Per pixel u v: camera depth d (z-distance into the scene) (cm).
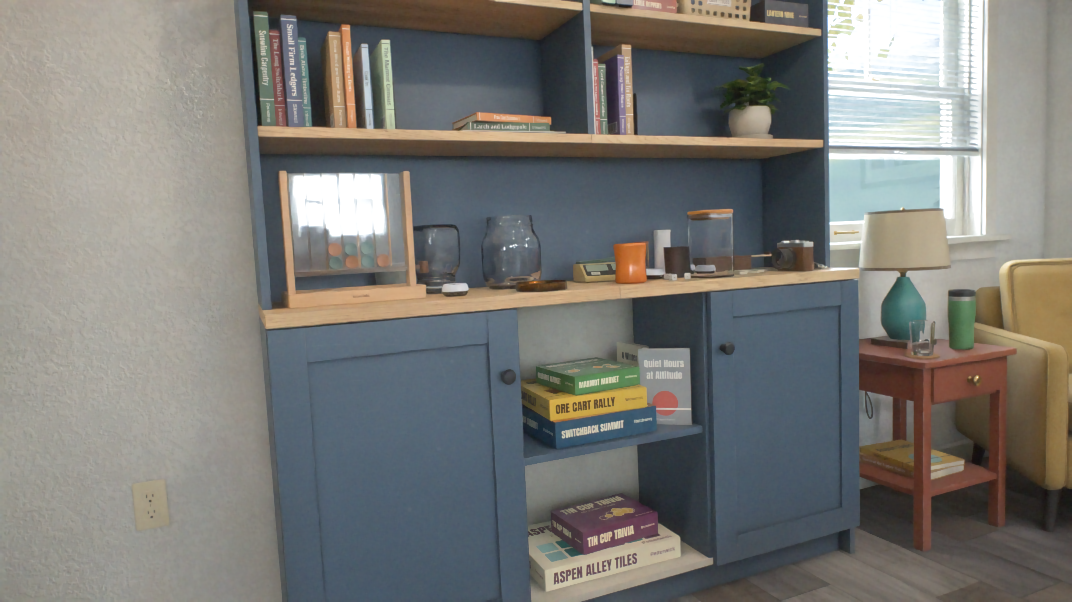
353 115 150.5
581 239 200.4
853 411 198.8
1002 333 231.9
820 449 195.5
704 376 178.8
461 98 183.2
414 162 179.1
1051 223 289.9
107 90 152.6
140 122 155.6
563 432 166.0
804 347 190.6
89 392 154.7
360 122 158.7
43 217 149.3
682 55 210.7
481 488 153.9
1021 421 216.7
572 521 181.2
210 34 160.2
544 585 169.1
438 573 151.0
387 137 150.7
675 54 209.6
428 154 178.1
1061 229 286.6
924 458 201.4
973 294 211.9
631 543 180.9
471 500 153.1
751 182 224.5
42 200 149.0
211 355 164.4
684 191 214.0
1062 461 204.0
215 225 163.1
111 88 152.9
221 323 164.9
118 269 155.6
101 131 152.6
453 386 149.8
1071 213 282.7
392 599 147.1
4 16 144.4
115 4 152.3
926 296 265.3
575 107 175.7
